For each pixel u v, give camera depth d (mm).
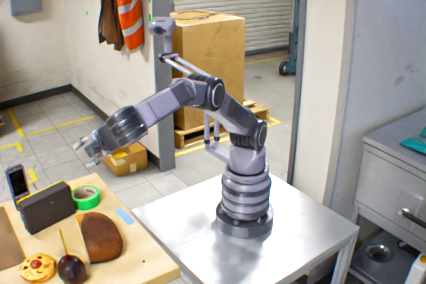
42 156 3414
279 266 1244
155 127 3102
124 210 1254
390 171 1637
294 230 1402
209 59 3411
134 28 2730
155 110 766
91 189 1307
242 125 1143
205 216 1475
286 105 4450
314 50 1639
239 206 1331
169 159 3195
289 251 1306
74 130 3884
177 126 3609
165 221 1446
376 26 1596
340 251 1465
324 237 1364
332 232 1386
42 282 952
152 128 3153
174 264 1047
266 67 5720
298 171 1933
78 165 3285
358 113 1746
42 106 4473
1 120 3801
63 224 1178
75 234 1140
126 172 3170
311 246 1325
